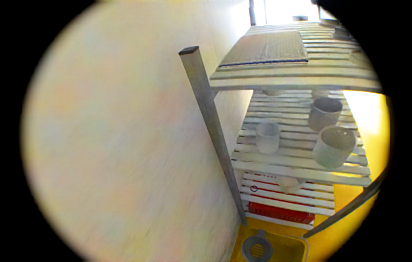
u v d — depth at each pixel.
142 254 0.296
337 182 0.444
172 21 0.308
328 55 0.324
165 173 0.348
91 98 0.191
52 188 0.155
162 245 0.358
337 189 1.242
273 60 0.337
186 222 0.460
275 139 0.529
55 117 0.155
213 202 0.662
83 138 0.187
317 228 0.781
